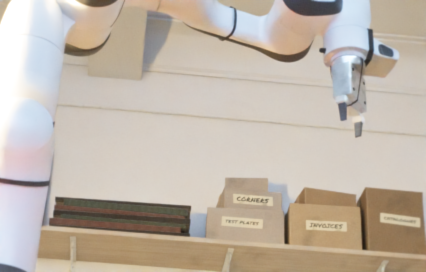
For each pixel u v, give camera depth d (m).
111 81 5.730
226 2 5.612
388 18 5.682
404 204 5.179
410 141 5.735
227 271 5.034
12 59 1.607
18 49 1.615
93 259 5.142
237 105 5.736
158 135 5.586
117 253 5.070
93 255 5.100
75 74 5.728
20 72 1.594
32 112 1.480
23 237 1.468
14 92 1.599
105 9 1.695
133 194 5.389
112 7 1.704
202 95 5.745
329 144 5.670
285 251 4.982
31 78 1.596
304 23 1.837
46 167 1.509
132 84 5.734
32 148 1.469
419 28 5.749
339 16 1.841
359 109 1.805
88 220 4.944
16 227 1.465
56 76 1.635
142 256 5.090
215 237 4.996
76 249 5.047
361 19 1.848
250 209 5.081
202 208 5.390
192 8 1.809
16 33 1.633
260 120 5.680
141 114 5.642
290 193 5.489
